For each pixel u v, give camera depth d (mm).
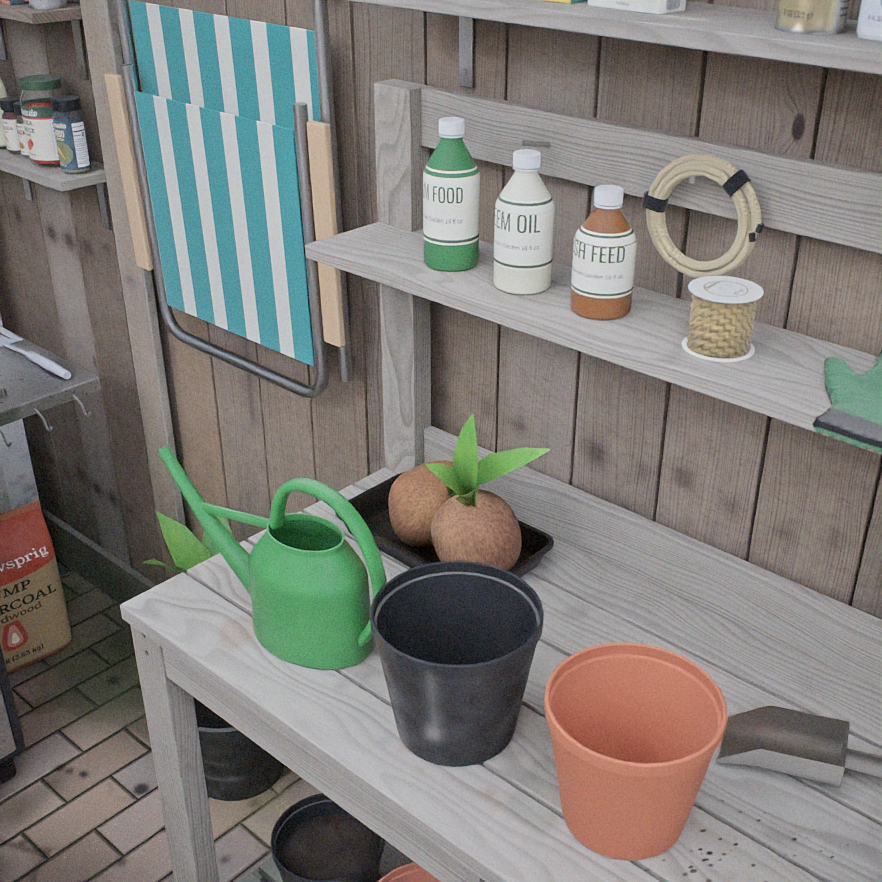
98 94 2032
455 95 1457
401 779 1216
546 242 1339
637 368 1216
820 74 1180
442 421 1791
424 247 1440
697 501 1501
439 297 1383
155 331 2220
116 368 2456
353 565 1340
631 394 1508
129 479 2612
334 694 1334
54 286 2508
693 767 1048
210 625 1447
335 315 1748
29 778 2339
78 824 2232
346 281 1768
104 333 2435
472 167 1383
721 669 1393
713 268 1251
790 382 1154
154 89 1905
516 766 1235
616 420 1543
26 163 2171
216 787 2267
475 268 1446
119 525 2737
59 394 2094
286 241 1766
